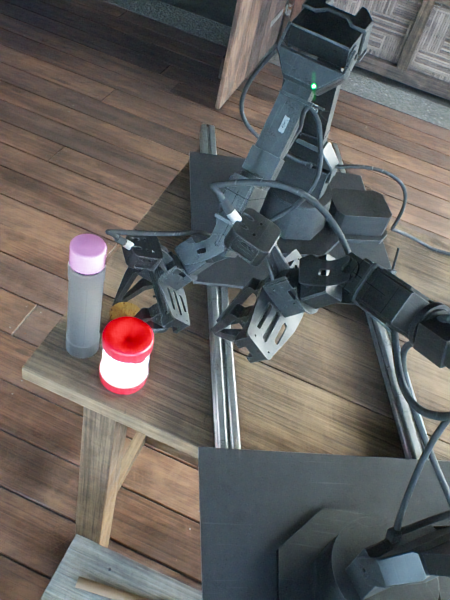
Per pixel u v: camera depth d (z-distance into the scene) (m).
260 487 0.829
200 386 0.966
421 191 2.860
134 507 1.594
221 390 0.930
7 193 2.301
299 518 0.811
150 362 0.978
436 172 3.000
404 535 0.667
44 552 1.478
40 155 2.491
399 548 0.626
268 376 1.005
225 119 2.949
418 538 0.642
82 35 3.231
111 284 1.074
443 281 1.255
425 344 0.546
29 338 1.884
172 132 2.787
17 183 2.350
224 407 0.912
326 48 0.840
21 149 2.493
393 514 0.841
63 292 2.033
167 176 2.561
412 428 0.952
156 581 1.052
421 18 3.300
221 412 0.904
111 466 1.136
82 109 2.770
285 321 0.708
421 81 3.502
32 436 1.671
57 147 2.548
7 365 1.805
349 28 0.841
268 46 3.453
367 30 0.838
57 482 1.599
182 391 0.953
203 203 1.213
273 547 0.778
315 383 1.015
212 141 1.377
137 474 1.656
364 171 2.880
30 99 2.743
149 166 2.583
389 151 3.047
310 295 0.670
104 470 1.142
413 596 0.685
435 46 3.414
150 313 0.926
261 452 0.866
